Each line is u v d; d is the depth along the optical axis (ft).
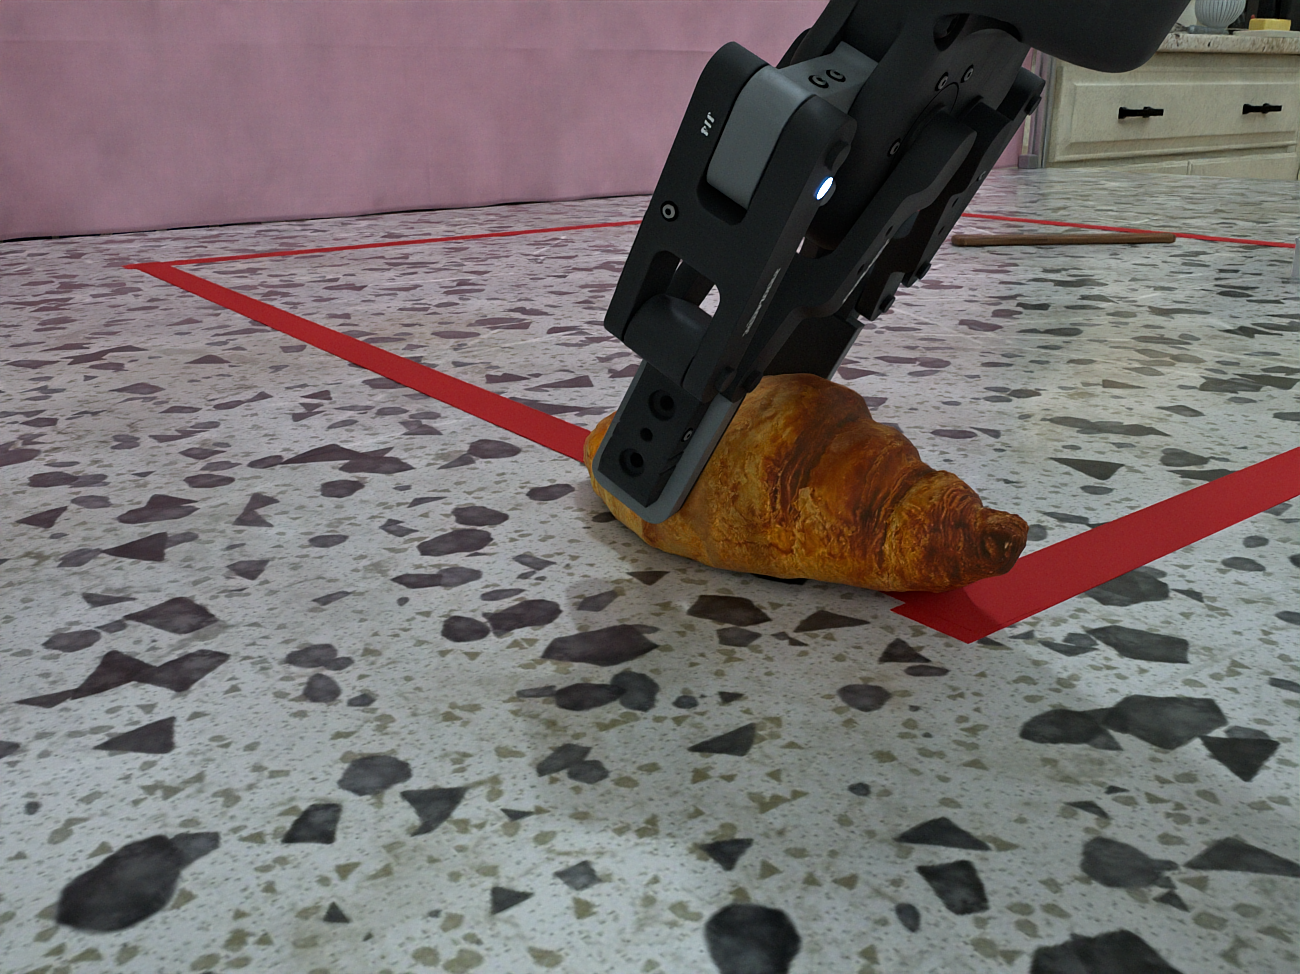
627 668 0.743
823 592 0.852
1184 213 3.358
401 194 3.630
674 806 0.599
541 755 0.646
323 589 0.865
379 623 0.809
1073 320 1.835
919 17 0.640
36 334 1.801
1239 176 7.668
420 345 1.698
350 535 0.970
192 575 0.893
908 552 0.780
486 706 0.698
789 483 0.815
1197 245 2.683
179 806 0.603
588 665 0.747
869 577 0.807
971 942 0.502
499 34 3.690
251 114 3.271
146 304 2.051
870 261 0.755
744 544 0.841
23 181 3.004
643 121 4.059
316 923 0.517
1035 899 0.528
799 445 0.824
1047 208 3.531
